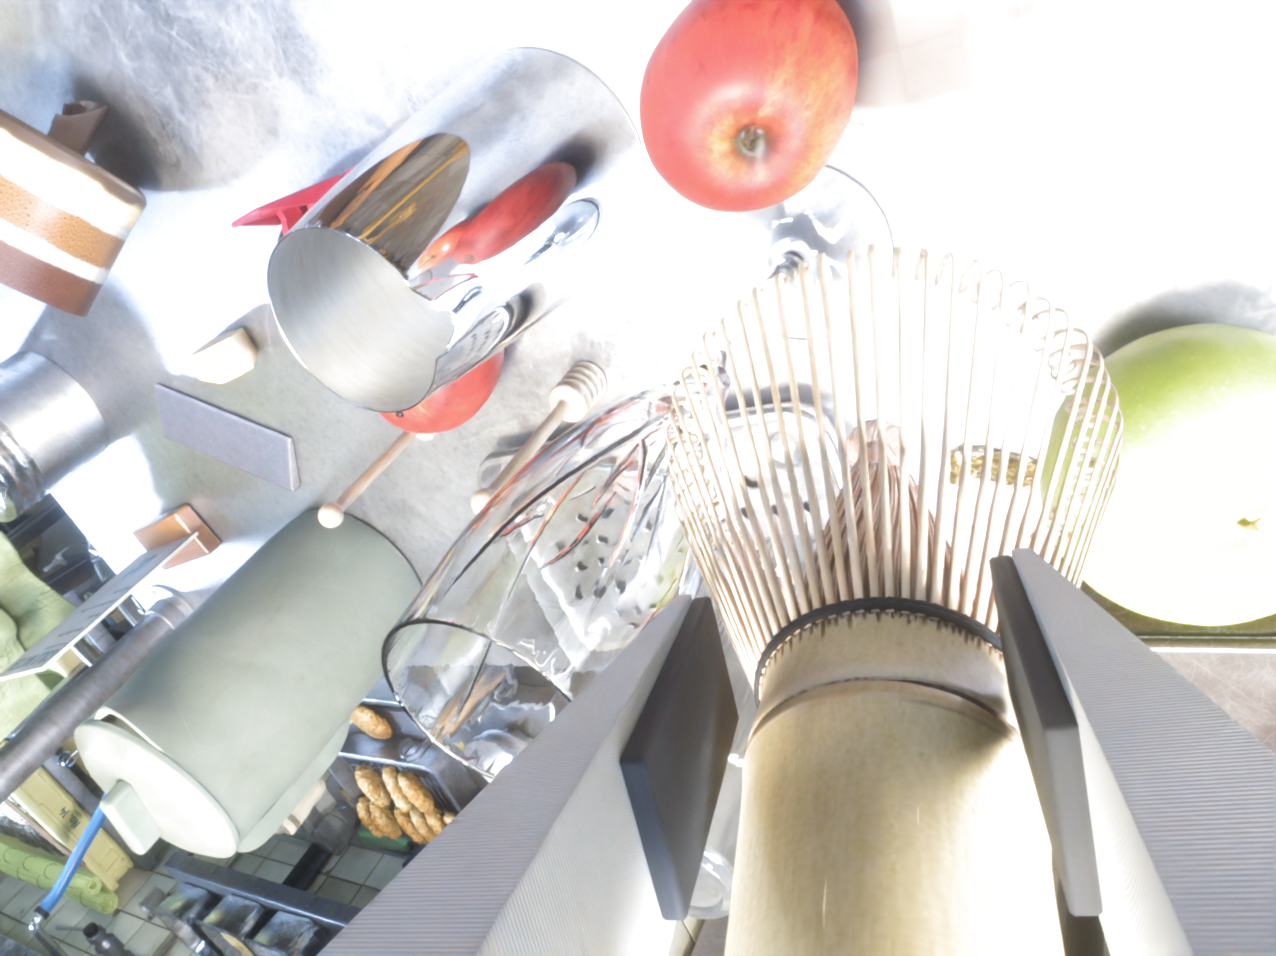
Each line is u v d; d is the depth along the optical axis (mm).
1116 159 309
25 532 2475
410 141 328
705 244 395
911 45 314
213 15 436
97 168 474
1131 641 62
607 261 392
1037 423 378
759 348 415
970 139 325
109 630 2194
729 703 97
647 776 69
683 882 73
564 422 497
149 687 539
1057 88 304
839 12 293
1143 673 58
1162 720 52
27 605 781
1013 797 81
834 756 83
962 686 88
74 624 696
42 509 2572
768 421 411
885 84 325
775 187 307
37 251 471
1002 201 332
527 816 59
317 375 346
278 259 324
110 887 2029
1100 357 128
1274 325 318
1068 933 1395
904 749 82
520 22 372
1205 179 301
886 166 343
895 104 328
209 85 463
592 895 61
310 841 1923
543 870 55
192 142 493
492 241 319
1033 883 75
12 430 658
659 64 301
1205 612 293
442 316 402
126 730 524
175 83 473
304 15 414
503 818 59
